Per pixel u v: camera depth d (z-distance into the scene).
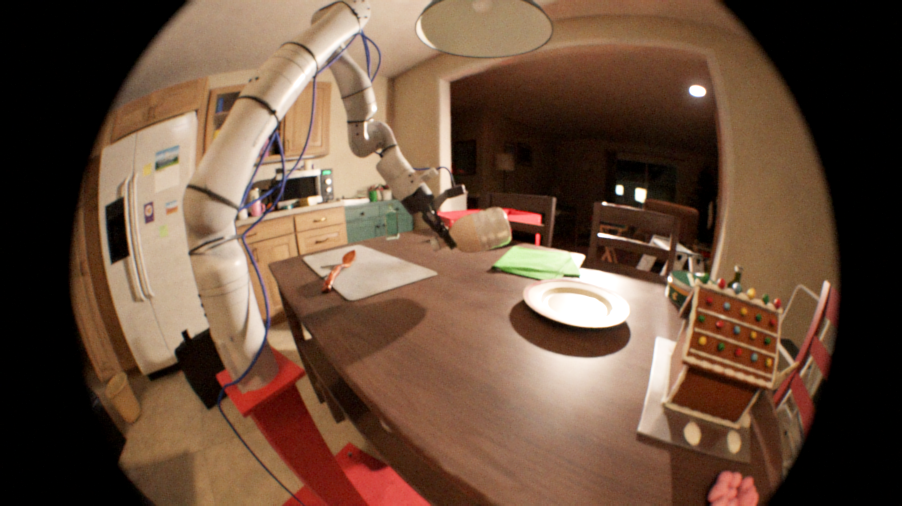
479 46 0.600
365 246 1.071
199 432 0.683
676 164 4.092
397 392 0.305
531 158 5.350
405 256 0.904
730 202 0.831
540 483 0.179
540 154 5.624
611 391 0.281
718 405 0.170
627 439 0.204
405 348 0.397
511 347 0.397
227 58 0.911
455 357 0.377
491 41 0.580
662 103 2.054
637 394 0.265
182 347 0.719
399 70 2.259
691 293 0.244
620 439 0.207
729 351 0.166
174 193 0.837
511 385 0.316
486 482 0.187
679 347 0.273
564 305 0.519
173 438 0.541
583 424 0.240
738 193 0.772
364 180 2.688
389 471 0.798
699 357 0.190
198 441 0.629
